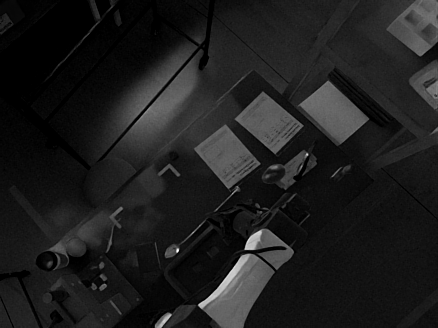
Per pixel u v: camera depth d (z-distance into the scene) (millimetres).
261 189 739
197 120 773
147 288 732
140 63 1632
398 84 623
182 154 766
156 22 1558
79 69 1656
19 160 1620
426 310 1375
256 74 776
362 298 1403
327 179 730
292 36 1583
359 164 984
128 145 1582
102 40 1666
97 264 729
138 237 749
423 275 1394
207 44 1419
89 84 1641
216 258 726
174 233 743
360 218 1446
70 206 1567
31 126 1638
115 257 748
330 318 1403
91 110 1621
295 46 1575
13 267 1551
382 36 638
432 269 1394
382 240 1427
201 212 744
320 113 954
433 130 607
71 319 475
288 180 737
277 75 1564
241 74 1580
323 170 733
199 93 1585
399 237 1422
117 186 1083
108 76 1637
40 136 1627
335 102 954
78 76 1651
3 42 1485
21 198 1592
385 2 646
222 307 297
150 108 1597
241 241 726
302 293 1426
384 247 1422
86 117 1619
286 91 851
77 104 1632
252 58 1585
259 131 755
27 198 1590
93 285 703
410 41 620
